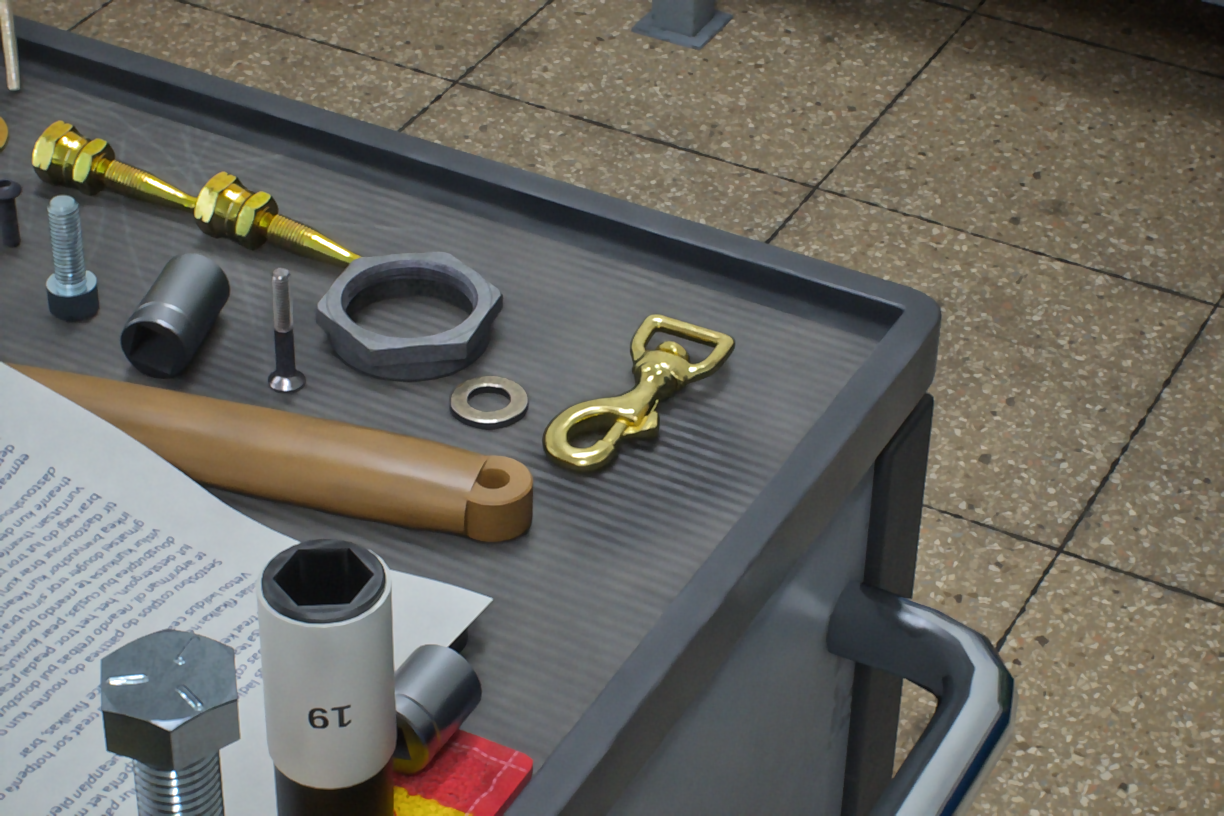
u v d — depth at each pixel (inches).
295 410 33.73
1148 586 88.69
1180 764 82.29
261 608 25.72
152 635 24.17
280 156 38.30
